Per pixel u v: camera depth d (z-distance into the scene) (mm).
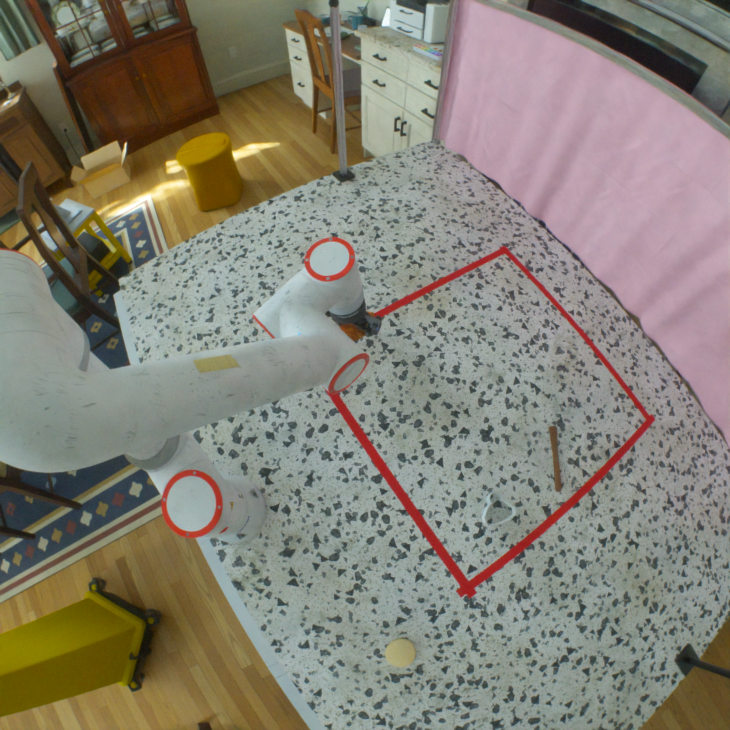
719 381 735
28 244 2113
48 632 752
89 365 345
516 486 743
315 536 705
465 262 996
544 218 1068
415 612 638
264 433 796
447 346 885
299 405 823
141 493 1397
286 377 409
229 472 758
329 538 704
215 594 1241
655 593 617
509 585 654
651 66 831
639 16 521
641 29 539
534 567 667
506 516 717
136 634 1027
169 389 286
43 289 266
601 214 857
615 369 858
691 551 648
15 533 1159
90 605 1022
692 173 561
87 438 221
